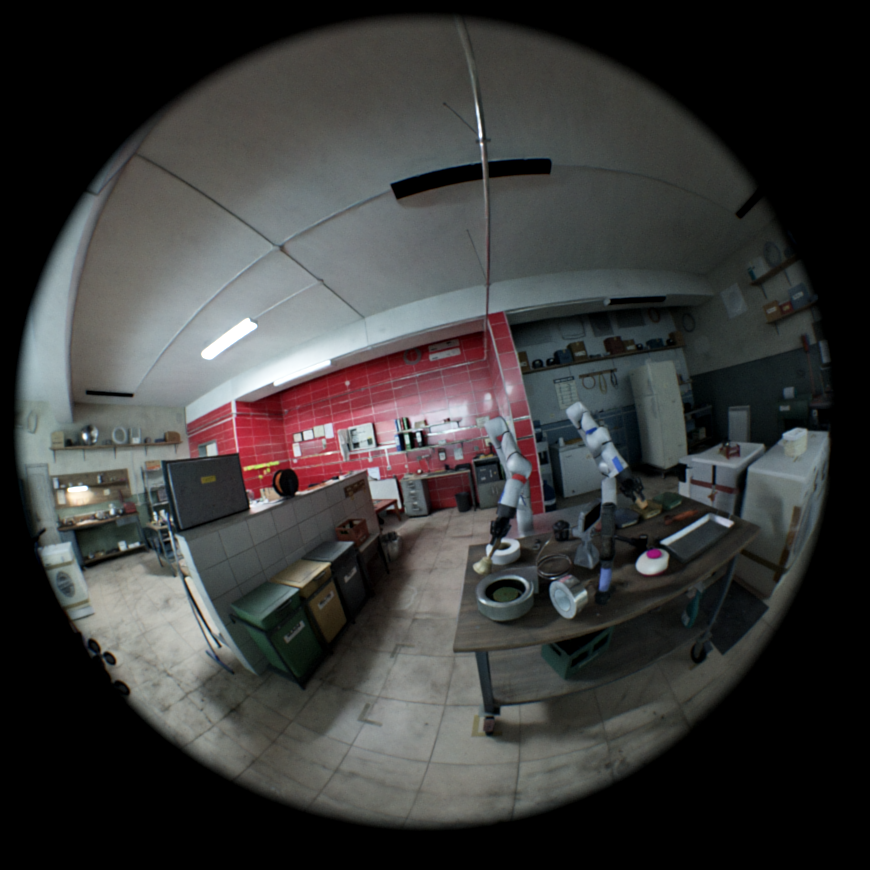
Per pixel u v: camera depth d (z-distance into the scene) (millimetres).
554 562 821
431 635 1353
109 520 1621
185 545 850
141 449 3070
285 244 1520
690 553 448
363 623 1555
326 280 2207
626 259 2149
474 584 829
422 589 2001
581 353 3699
